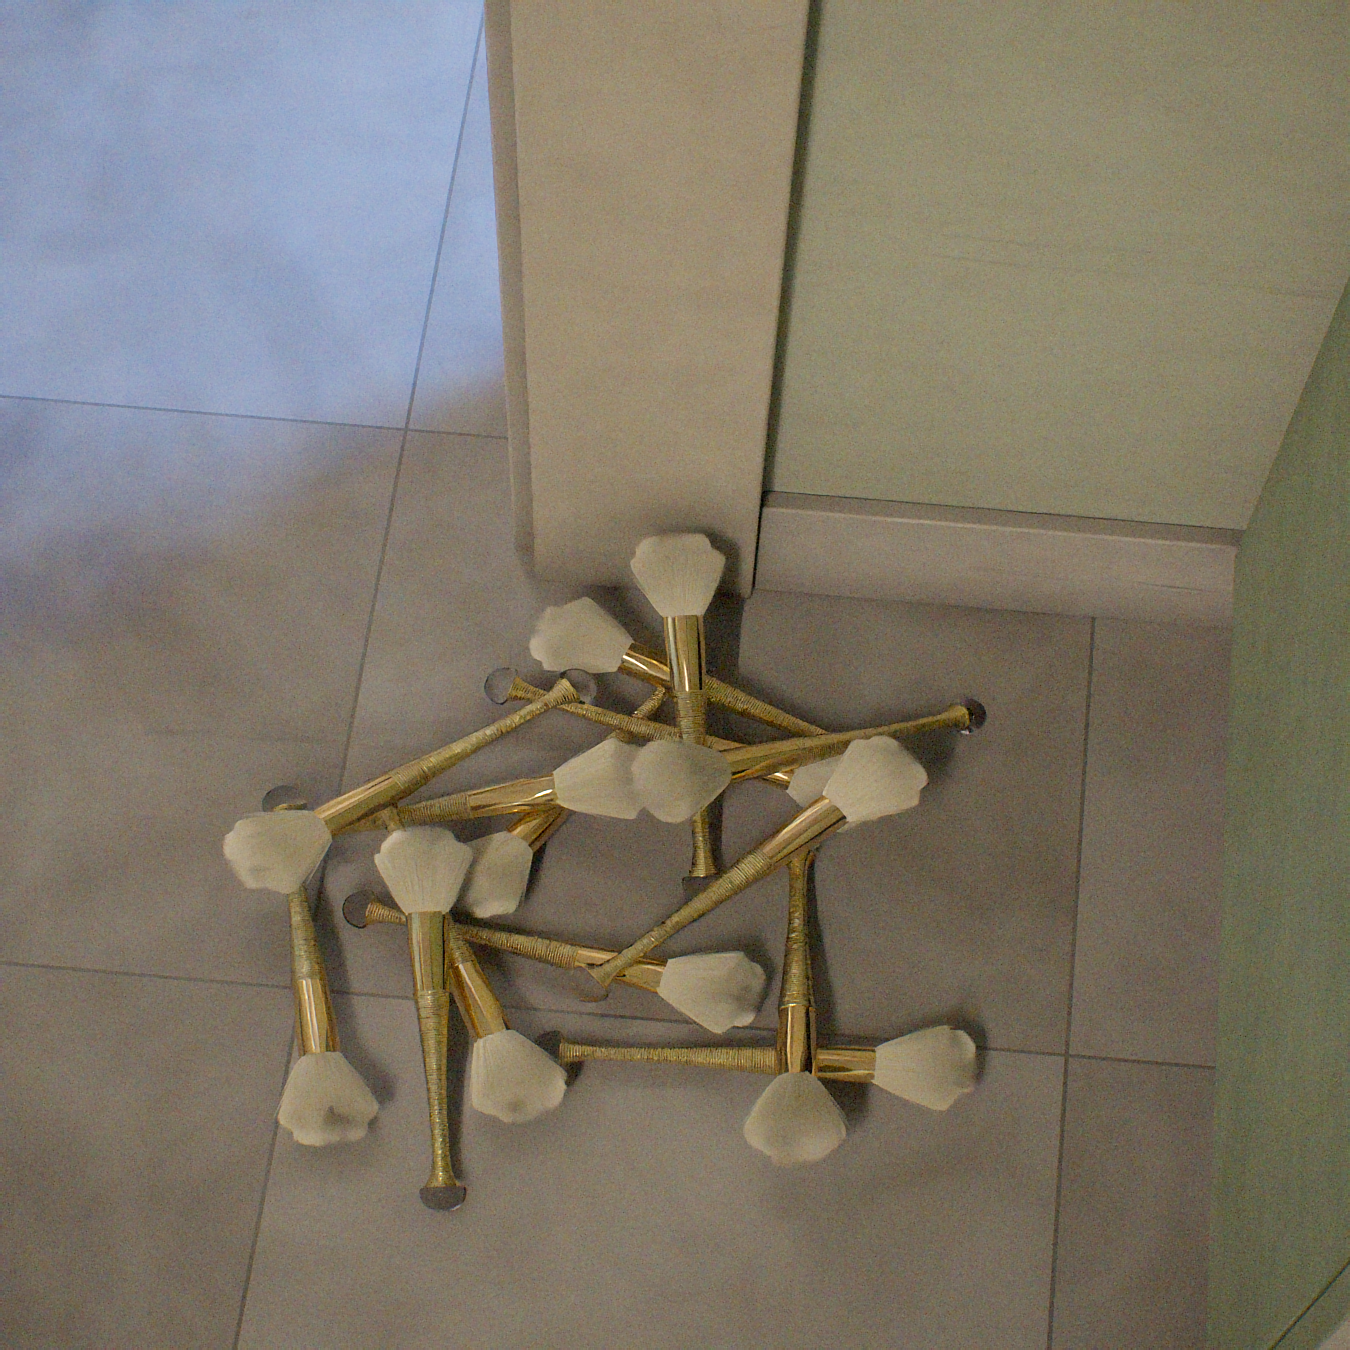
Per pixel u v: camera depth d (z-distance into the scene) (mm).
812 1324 1398
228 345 1638
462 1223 1417
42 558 1575
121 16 1740
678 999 1443
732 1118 1443
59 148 1696
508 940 1462
